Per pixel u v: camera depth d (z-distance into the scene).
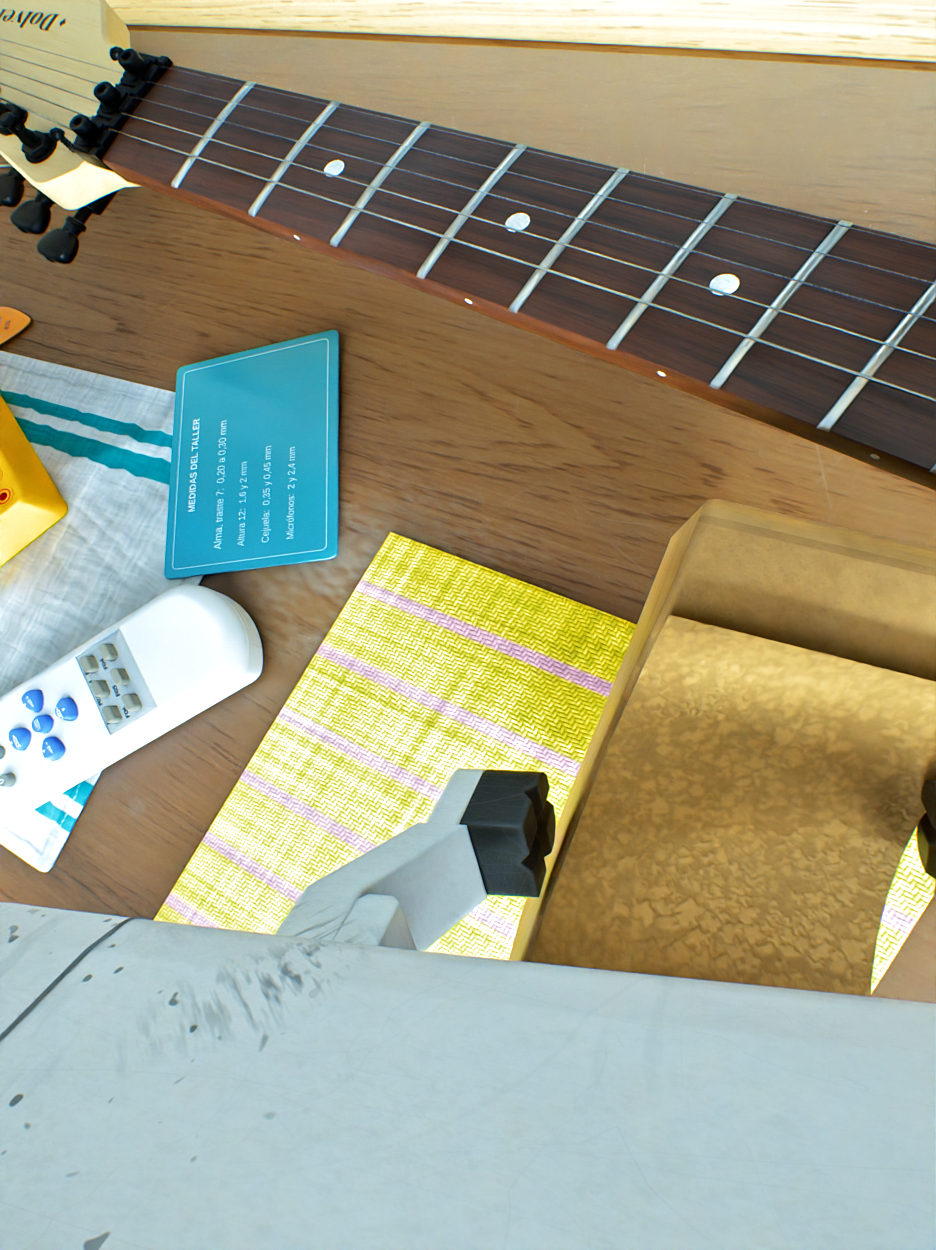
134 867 0.264
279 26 0.324
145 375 0.312
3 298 0.357
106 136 0.225
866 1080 0.056
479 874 0.112
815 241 0.151
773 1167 0.051
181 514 0.286
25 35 0.268
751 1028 0.062
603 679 0.219
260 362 0.288
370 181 0.191
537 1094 0.059
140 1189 0.057
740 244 0.156
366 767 0.239
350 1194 0.054
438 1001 0.069
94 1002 0.075
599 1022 0.064
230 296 0.305
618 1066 0.060
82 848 0.274
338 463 0.267
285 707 0.254
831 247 0.149
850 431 0.143
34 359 0.338
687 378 0.156
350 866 0.101
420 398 0.262
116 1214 0.055
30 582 0.309
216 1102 0.063
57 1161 0.060
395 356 0.270
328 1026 0.068
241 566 0.271
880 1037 0.059
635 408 0.234
